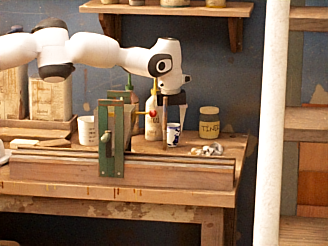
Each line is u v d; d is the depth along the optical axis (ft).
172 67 10.826
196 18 11.846
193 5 11.280
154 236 12.609
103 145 9.663
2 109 11.755
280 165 4.791
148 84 12.139
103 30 11.506
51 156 9.888
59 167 9.822
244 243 12.436
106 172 9.725
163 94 11.019
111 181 9.769
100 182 9.791
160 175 9.672
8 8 12.193
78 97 12.324
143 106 12.217
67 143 11.000
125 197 9.676
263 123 4.868
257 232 4.665
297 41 9.133
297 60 9.176
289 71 9.213
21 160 9.861
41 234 12.856
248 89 11.953
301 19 6.705
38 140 11.313
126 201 9.786
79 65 12.222
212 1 11.040
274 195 4.712
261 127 4.872
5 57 9.865
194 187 9.645
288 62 9.194
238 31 11.743
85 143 11.250
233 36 11.319
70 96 11.812
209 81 12.006
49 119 11.707
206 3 11.118
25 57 9.830
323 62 11.728
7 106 11.735
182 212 9.719
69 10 12.074
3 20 12.240
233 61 11.900
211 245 9.736
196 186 9.640
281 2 5.087
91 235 12.746
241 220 12.369
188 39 11.923
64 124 11.624
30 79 11.629
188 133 11.899
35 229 12.853
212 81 12.000
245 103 11.998
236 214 12.001
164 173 9.660
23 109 11.811
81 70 12.234
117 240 12.704
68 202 9.888
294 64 9.189
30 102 11.700
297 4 9.052
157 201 9.632
